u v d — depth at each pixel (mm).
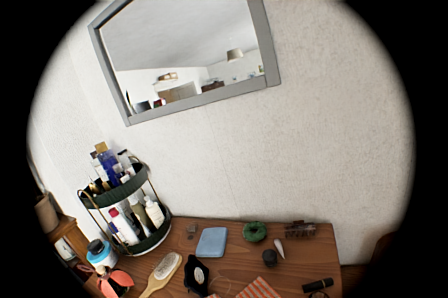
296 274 393
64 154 563
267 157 496
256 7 322
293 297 344
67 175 564
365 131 376
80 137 624
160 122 575
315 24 322
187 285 369
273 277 404
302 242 470
